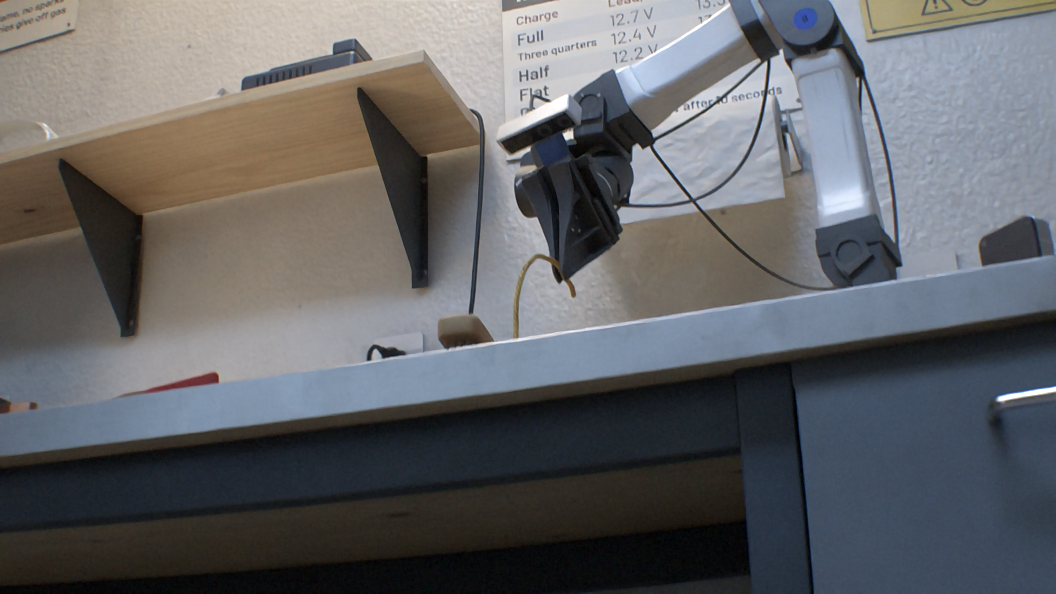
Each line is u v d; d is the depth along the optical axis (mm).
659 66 1474
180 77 2161
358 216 1949
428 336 1842
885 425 982
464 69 1981
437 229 1898
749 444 1029
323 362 1881
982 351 994
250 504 1163
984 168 1671
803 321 1016
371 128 1773
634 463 1073
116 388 1982
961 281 986
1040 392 911
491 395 1095
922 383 983
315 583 1688
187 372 1950
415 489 1125
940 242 1657
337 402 1120
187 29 2195
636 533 1581
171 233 2051
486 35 1991
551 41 1945
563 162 1371
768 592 984
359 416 1136
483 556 1630
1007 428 950
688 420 1062
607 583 1569
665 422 1068
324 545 1594
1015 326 992
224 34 2163
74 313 2060
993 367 969
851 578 950
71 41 2282
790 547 990
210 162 1929
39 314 2084
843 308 1009
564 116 1380
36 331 2073
